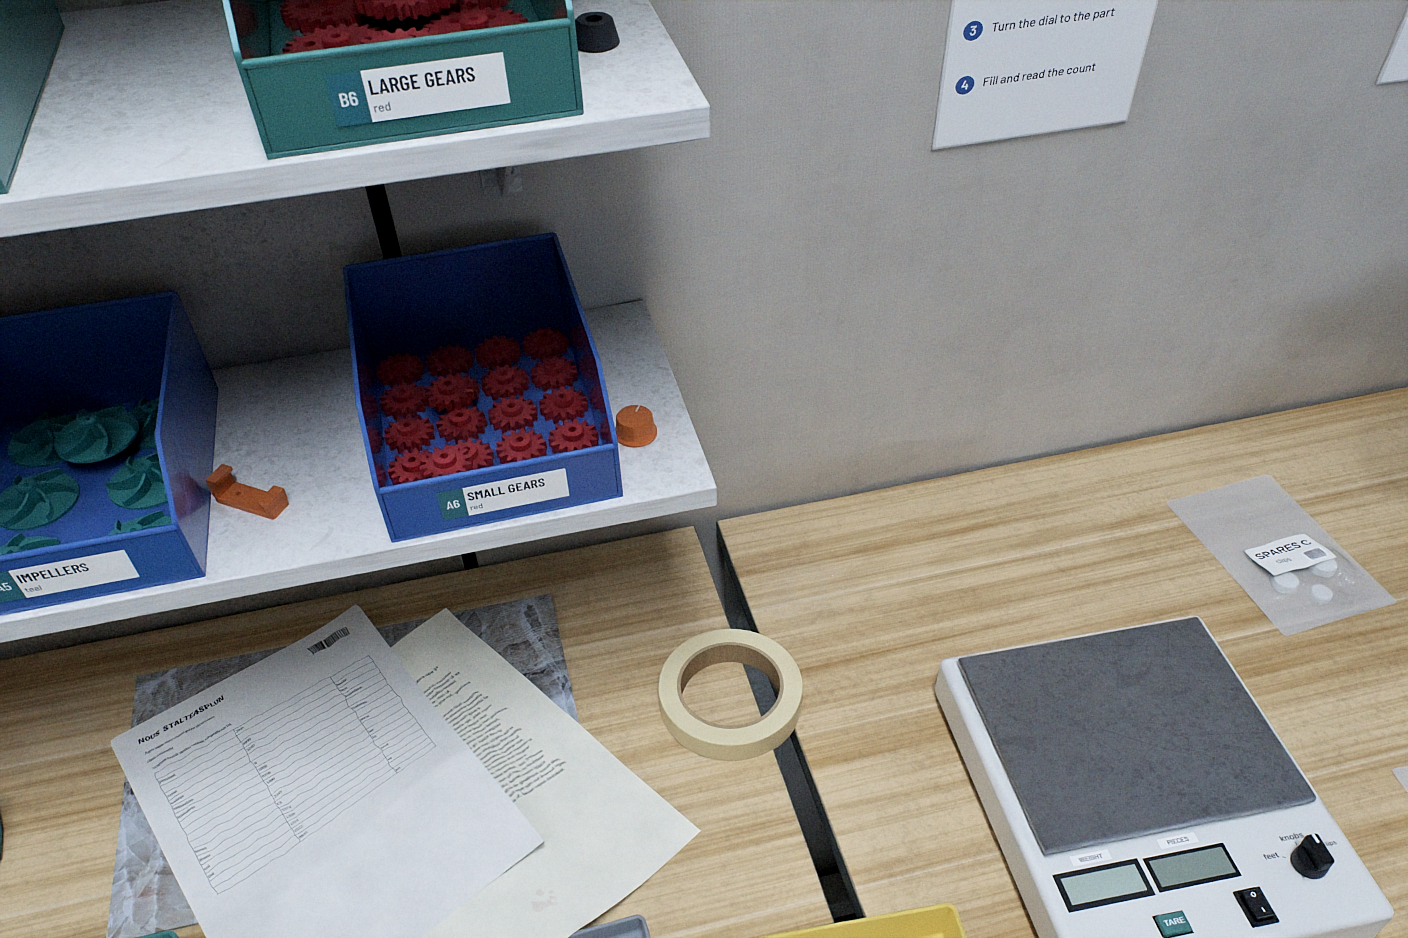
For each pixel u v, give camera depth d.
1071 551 1.011
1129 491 1.063
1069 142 0.857
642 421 0.738
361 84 0.493
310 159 0.506
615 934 0.767
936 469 1.082
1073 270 0.948
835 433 1.015
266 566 0.677
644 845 0.818
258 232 0.750
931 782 0.850
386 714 0.898
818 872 1.635
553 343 0.809
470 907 0.769
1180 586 0.980
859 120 0.801
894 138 0.818
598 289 0.847
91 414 0.727
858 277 0.898
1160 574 0.990
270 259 0.766
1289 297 1.034
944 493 1.066
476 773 0.825
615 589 0.992
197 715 0.904
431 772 0.831
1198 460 1.090
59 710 0.915
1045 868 0.746
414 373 0.790
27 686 0.932
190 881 0.804
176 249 0.745
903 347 0.962
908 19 0.757
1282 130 0.898
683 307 0.877
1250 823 0.766
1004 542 1.021
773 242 0.855
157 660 0.948
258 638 0.962
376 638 0.950
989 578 0.991
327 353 0.823
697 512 1.043
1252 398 1.123
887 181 0.842
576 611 0.975
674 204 0.812
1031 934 0.767
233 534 0.696
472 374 0.797
